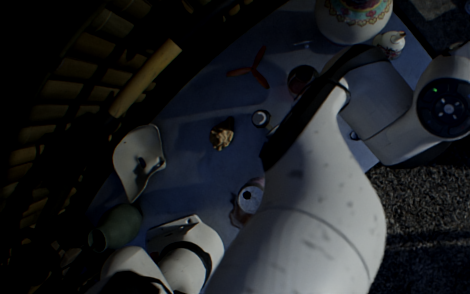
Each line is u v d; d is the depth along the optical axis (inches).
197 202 29.35
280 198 9.42
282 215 8.81
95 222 26.95
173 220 29.36
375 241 10.21
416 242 73.37
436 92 12.44
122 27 12.78
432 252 74.99
